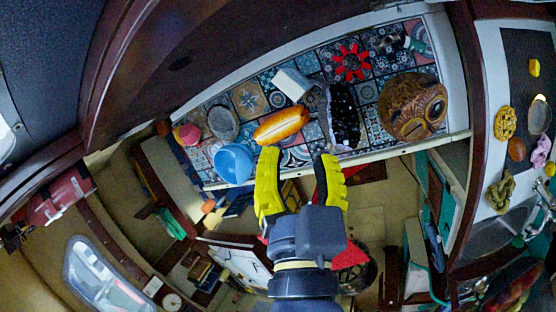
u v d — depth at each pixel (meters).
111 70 0.100
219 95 0.481
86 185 0.285
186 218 1.215
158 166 1.122
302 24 0.246
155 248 1.138
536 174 0.151
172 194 1.169
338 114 0.257
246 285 1.256
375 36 0.290
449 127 0.300
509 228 0.270
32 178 0.120
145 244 1.073
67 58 0.082
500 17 0.090
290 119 0.386
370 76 0.332
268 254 0.110
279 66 0.391
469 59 0.196
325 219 0.088
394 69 0.305
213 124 0.534
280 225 0.112
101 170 0.891
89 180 0.294
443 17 0.204
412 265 0.943
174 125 0.602
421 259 0.933
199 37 0.153
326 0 0.170
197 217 1.302
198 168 0.654
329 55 0.343
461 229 0.341
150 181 0.962
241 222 1.384
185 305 0.791
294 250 0.100
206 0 0.088
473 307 0.444
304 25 0.255
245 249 0.874
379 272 1.808
